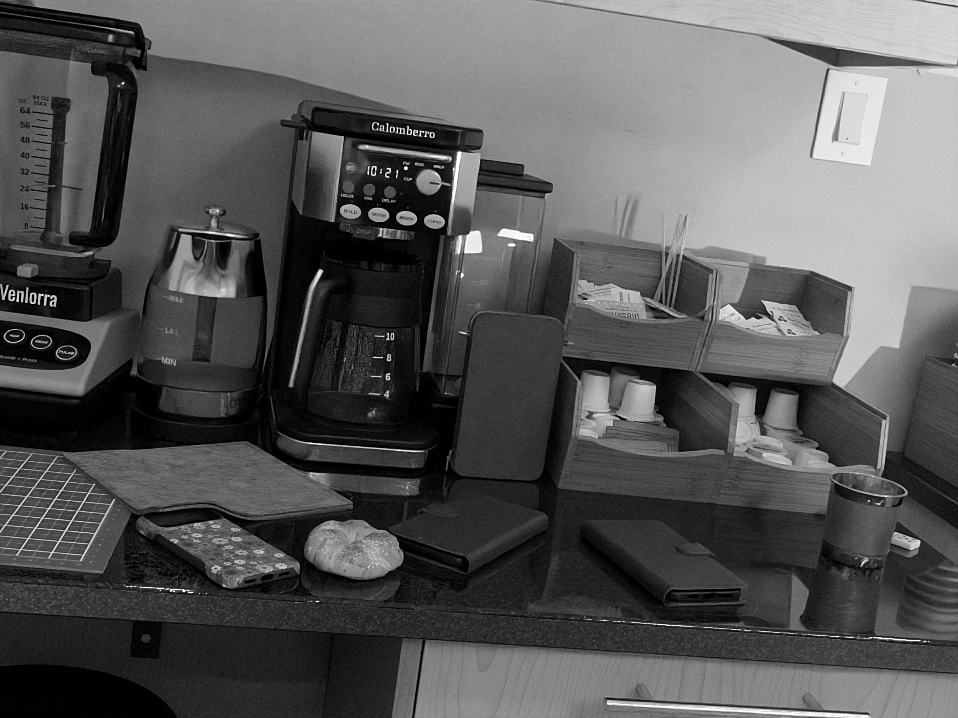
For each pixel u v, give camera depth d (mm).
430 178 1300
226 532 1104
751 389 1630
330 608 1025
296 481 1289
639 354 1533
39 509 1122
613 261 1627
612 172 1670
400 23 1585
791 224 1724
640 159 1671
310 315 1325
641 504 1396
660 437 1512
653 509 1384
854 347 1780
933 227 1757
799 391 1663
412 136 1297
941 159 1735
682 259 1633
